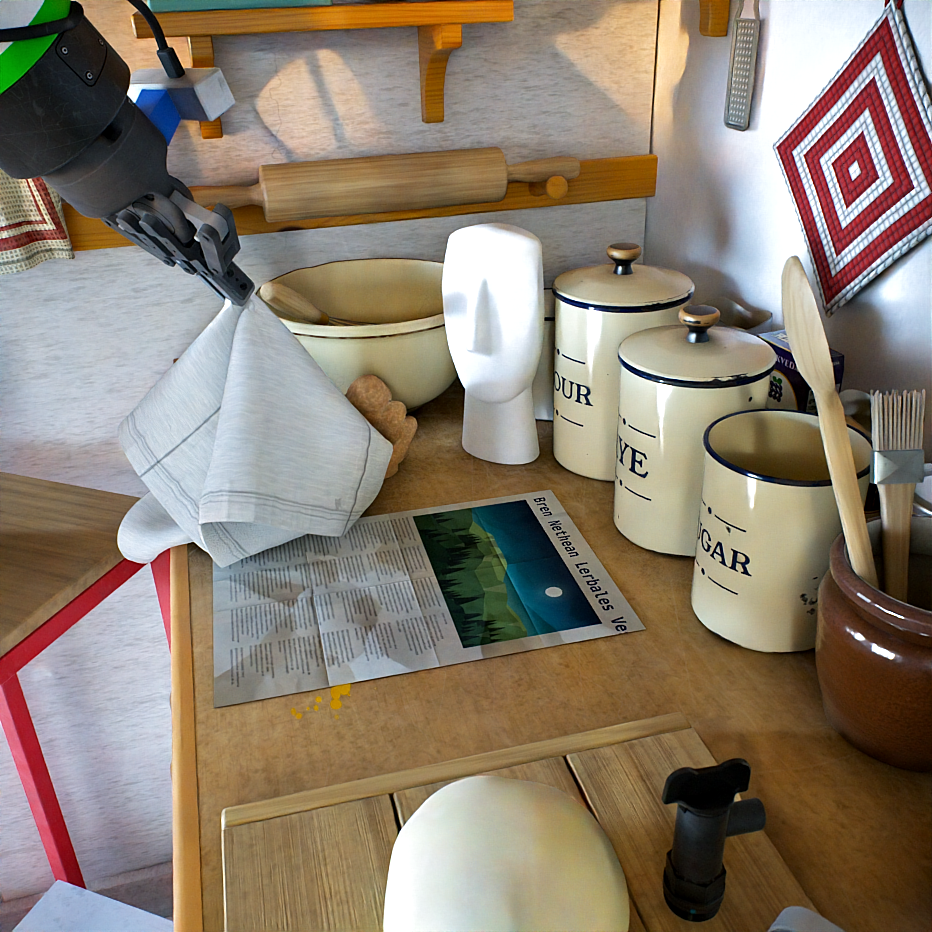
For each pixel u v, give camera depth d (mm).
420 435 946
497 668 624
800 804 515
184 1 844
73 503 945
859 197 782
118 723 1314
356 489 763
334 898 448
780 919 375
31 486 980
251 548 729
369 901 446
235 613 686
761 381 680
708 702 589
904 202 733
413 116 1059
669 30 1068
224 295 695
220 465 694
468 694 602
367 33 1008
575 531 772
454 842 402
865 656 505
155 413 718
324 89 1021
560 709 587
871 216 770
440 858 398
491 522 789
